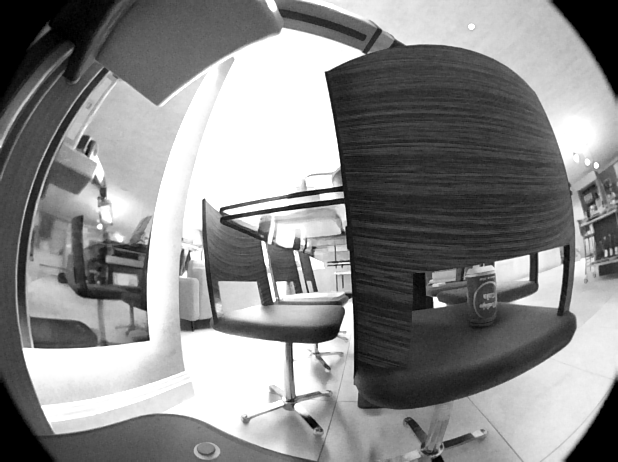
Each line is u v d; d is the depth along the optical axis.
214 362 1.054
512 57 0.549
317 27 0.286
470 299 0.274
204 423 0.235
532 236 0.121
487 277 0.249
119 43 0.102
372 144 0.201
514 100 0.116
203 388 0.700
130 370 0.383
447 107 0.153
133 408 0.307
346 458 0.318
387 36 0.296
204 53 0.213
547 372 0.231
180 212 0.773
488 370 0.124
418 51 0.156
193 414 0.473
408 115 0.176
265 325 0.502
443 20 0.610
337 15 0.248
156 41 0.146
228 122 1.999
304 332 0.467
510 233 0.133
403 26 0.813
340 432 0.455
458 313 0.377
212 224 0.699
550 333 0.097
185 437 0.175
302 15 0.248
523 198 0.125
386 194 0.196
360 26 0.274
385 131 0.192
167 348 0.584
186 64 0.224
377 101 0.192
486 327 0.227
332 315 0.611
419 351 0.224
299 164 3.072
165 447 0.128
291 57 1.247
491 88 0.125
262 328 0.497
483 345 0.171
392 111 0.185
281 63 1.305
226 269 0.737
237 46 0.217
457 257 0.160
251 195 4.126
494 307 0.232
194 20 0.139
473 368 0.136
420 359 0.197
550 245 0.111
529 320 0.166
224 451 0.170
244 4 0.136
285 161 2.967
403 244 0.189
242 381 0.850
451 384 0.136
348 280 4.758
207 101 0.905
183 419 0.225
